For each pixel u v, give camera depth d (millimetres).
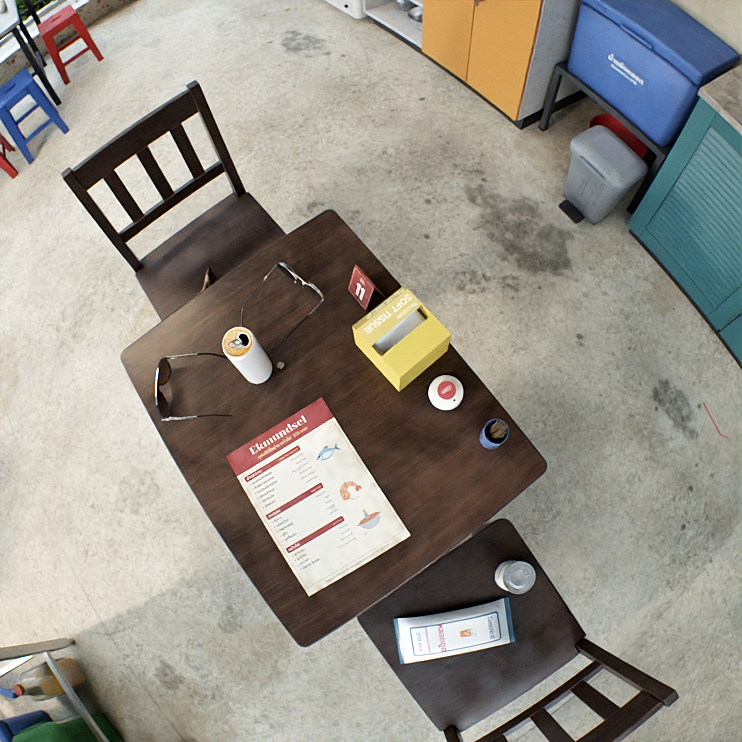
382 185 2023
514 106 1931
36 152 2279
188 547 1589
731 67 1309
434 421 942
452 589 1110
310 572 859
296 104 2214
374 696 1402
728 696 1251
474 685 1024
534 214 1953
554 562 1524
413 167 2049
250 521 894
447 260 1896
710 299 1607
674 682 1318
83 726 1172
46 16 2974
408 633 1047
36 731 999
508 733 856
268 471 923
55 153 2253
